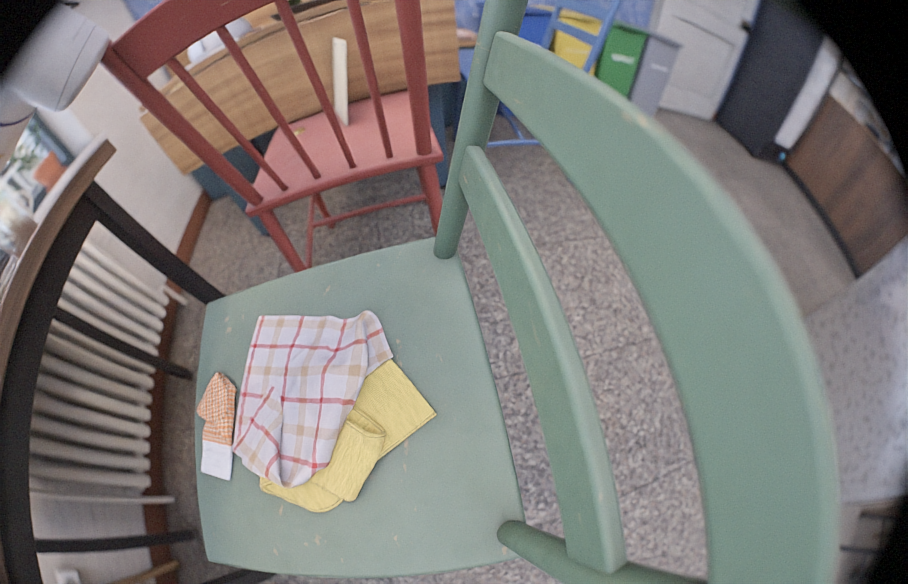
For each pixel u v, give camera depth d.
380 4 0.359
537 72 0.104
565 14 0.664
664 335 0.077
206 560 0.606
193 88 0.199
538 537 0.179
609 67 0.904
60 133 0.306
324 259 0.975
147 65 0.129
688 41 0.733
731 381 0.052
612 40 0.749
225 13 0.125
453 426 0.285
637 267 0.085
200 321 0.958
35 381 0.122
